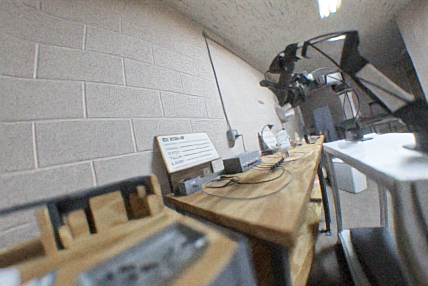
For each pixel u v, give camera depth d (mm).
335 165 1700
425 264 175
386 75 3186
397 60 2901
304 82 658
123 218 331
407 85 2856
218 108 1193
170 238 247
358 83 335
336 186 867
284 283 257
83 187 467
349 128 693
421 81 1361
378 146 429
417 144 252
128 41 715
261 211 309
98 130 545
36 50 396
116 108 615
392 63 3010
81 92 517
